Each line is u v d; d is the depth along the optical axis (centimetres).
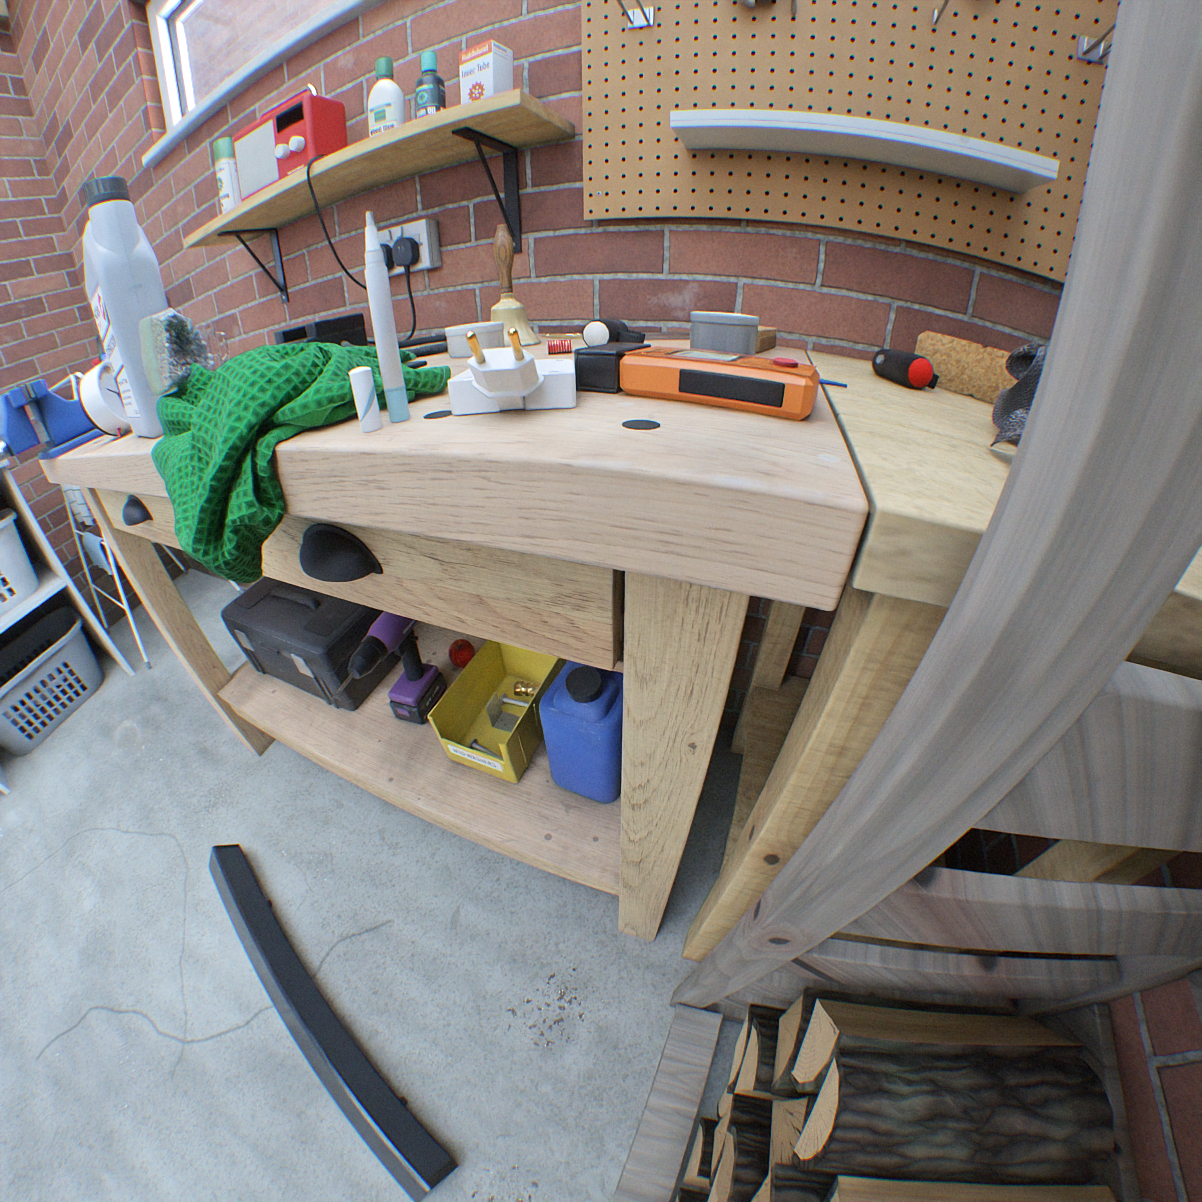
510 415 22.9
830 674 25.0
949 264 43.9
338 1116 43.3
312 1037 48.5
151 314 27.1
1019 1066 19.5
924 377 36.3
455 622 34.8
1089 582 7.5
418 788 72.6
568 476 17.7
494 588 31.0
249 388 20.7
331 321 63.5
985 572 10.1
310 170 45.1
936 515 13.9
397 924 73.1
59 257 80.8
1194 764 8.8
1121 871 23.7
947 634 11.9
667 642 27.2
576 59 40.4
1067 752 10.8
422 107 41.5
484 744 80.2
